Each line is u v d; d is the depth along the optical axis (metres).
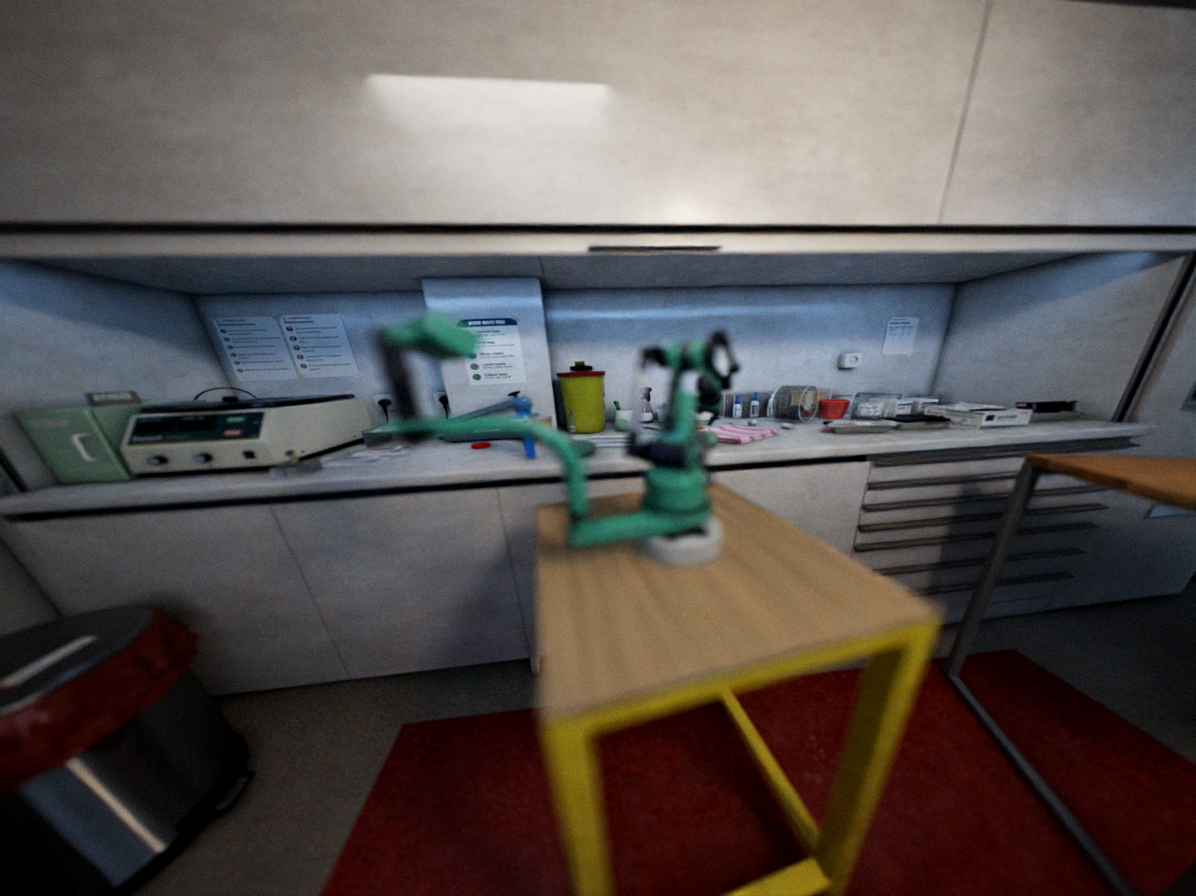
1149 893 0.570
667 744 0.826
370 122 0.558
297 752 0.841
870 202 0.684
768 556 0.463
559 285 1.139
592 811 0.312
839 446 0.837
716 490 0.718
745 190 0.652
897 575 1.045
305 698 0.984
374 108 0.552
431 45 0.535
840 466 0.887
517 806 0.719
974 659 1.024
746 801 0.712
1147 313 0.920
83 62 0.499
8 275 0.728
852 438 0.914
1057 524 1.050
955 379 1.397
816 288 1.294
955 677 0.948
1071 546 1.090
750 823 0.677
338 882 0.620
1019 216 0.726
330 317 1.143
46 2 0.477
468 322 1.048
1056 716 0.854
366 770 0.796
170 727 0.666
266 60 0.520
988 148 0.675
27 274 0.754
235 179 0.562
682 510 0.444
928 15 0.594
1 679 0.536
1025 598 1.151
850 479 0.905
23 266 0.750
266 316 1.121
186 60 0.511
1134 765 0.747
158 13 0.492
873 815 0.682
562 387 1.114
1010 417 0.967
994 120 0.660
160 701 0.656
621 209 0.639
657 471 0.452
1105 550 1.127
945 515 0.985
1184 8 0.880
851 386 1.447
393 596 0.865
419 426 0.346
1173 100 0.685
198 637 0.840
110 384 0.871
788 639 0.322
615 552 0.488
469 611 0.907
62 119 0.516
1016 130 0.670
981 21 0.605
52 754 0.521
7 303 0.723
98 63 0.501
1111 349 0.987
